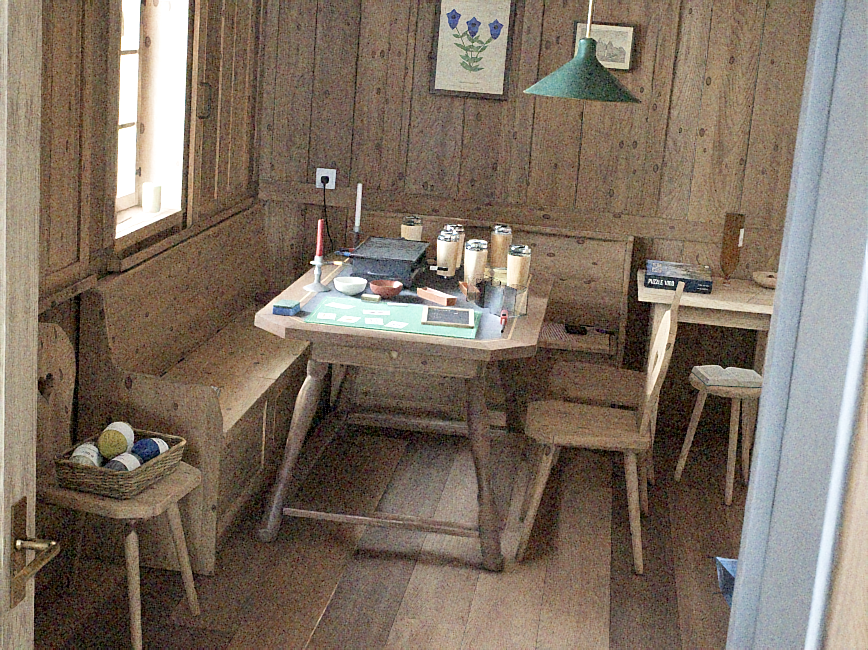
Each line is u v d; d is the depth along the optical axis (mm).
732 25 5756
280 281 6252
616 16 5808
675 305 4941
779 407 788
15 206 1765
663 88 5838
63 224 3886
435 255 6076
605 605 4299
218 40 5198
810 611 649
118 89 4280
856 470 617
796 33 5728
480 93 5917
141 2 4861
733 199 5911
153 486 3716
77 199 3989
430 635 3998
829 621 635
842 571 628
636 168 5935
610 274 5992
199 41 4957
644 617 4236
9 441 1825
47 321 3921
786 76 5771
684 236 5960
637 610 4281
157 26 4908
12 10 1695
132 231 4540
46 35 3628
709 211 5935
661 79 5831
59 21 3707
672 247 5988
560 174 5984
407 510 4960
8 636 1892
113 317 4342
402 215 6058
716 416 6115
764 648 776
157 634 3869
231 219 5597
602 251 5988
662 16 5774
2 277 1759
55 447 3799
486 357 4208
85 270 4086
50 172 3757
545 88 4607
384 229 6093
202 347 5147
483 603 4241
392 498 5067
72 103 3857
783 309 776
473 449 4475
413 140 6035
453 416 5821
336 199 6124
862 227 621
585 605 4287
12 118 1728
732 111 5831
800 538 697
